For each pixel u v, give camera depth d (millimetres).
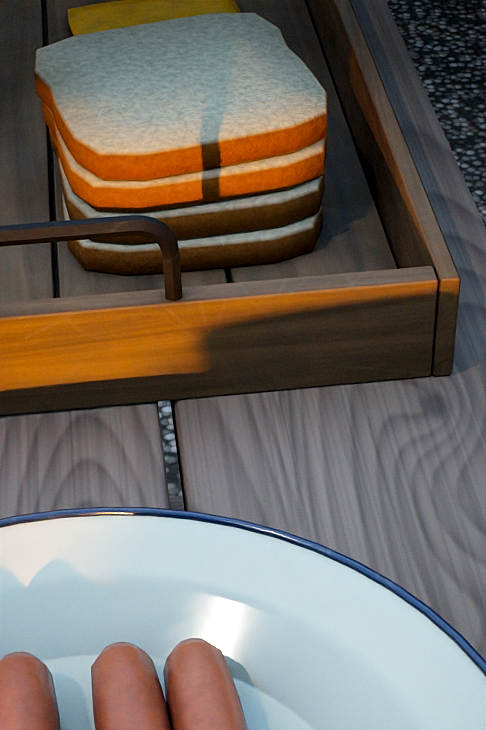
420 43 2444
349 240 621
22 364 537
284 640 453
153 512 481
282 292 531
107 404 555
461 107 2283
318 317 539
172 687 431
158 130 587
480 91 2319
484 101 2295
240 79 617
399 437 540
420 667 435
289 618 454
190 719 418
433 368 563
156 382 551
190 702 422
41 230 503
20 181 662
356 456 533
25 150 682
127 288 599
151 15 769
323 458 532
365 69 653
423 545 499
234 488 522
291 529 506
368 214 636
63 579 468
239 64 627
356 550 498
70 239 506
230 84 614
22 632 463
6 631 462
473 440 538
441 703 426
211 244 599
